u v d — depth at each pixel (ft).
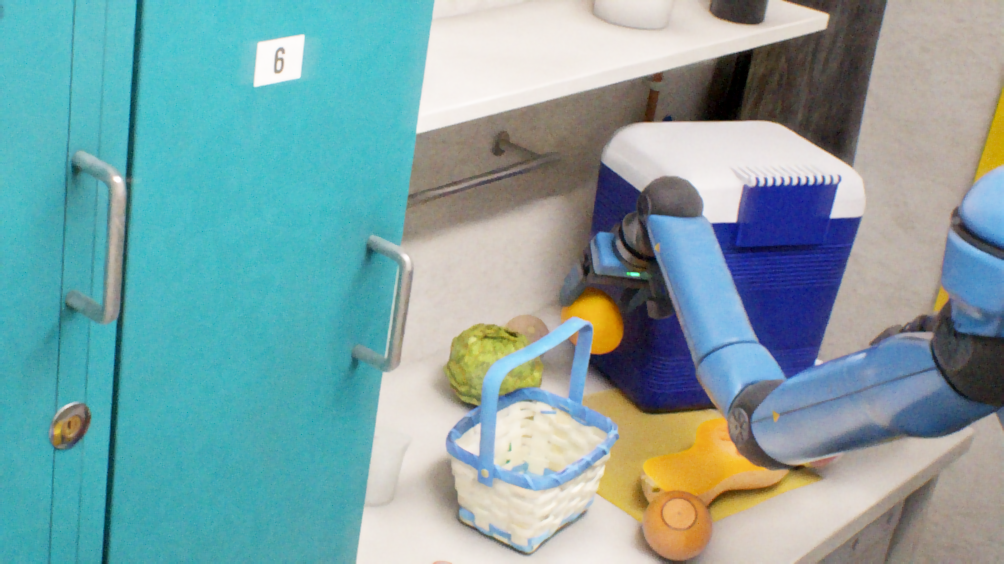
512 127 7.171
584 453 6.190
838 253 6.929
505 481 5.741
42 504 3.657
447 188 6.492
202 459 4.026
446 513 6.112
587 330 6.101
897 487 6.712
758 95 8.195
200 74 3.529
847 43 8.729
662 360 6.862
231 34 3.555
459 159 6.959
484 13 6.615
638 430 6.882
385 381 7.026
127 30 3.327
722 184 6.578
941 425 4.653
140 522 3.937
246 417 4.095
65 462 3.664
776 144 7.001
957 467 9.525
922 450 7.022
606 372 7.228
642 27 6.672
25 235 3.326
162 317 3.725
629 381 7.029
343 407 4.396
